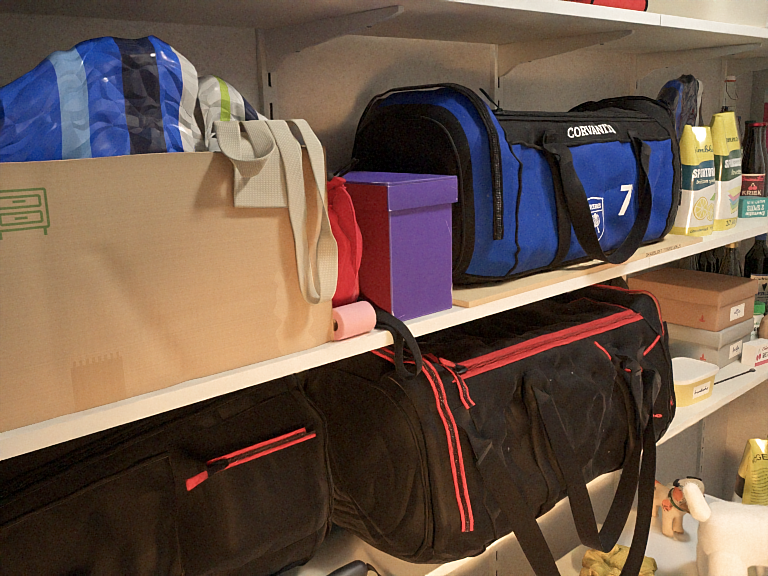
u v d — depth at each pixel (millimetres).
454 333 1324
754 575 1537
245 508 911
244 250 785
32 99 643
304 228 829
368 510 1051
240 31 1133
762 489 1616
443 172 1048
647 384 1356
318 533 1029
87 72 672
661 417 1368
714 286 1821
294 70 1207
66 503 833
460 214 1049
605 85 1807
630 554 1226
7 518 799
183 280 745
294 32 1094
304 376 1308
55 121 659
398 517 1025
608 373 1224
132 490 870
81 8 892
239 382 789
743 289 1835
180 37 1071
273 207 795
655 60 1829
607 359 1230
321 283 828
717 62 2176
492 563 1747
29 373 658
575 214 1166
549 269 1215
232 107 825
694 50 1757
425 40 1391
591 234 1174
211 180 748
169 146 735
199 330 765
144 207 707
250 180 772
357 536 1101
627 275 1975
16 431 651
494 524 1030
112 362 706
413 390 992
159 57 715
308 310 853
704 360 1831
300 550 1015
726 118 1601
